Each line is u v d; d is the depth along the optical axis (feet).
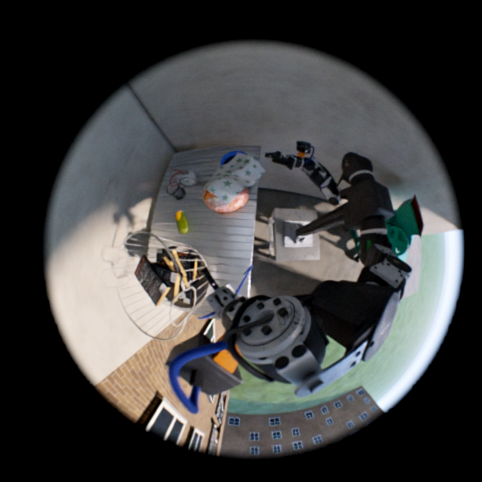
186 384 3.825
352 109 0.668
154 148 1.613
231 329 0.222
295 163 1.156
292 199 4.771
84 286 0.546
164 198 2.007
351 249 4.711
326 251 4.700
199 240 1.983
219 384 0.215
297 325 0.172
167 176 2.051
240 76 0.548
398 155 0.880
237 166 1.976
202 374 0.208
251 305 0.334
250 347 0.175
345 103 0.622
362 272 0.381
